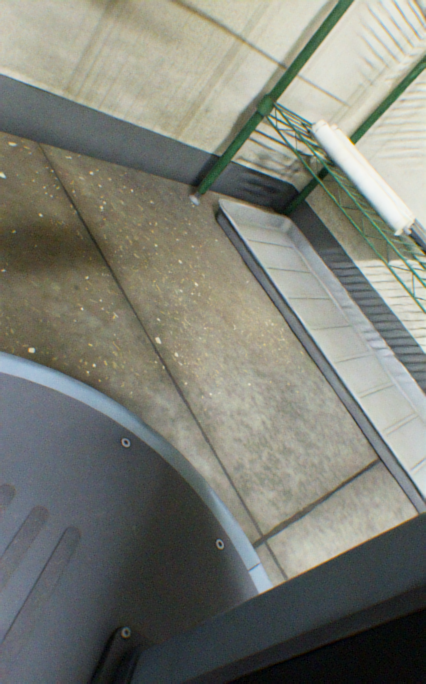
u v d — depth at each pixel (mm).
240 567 339
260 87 1138
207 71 1022
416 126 1315
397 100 1341
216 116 1142
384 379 1300
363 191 1033
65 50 833
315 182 1466
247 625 187
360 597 150
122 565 286
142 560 296
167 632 278
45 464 295
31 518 268
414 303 1351
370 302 1422
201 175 1282
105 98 950
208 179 1195
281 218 1474
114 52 882
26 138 927
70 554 270
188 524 334
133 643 256
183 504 342
